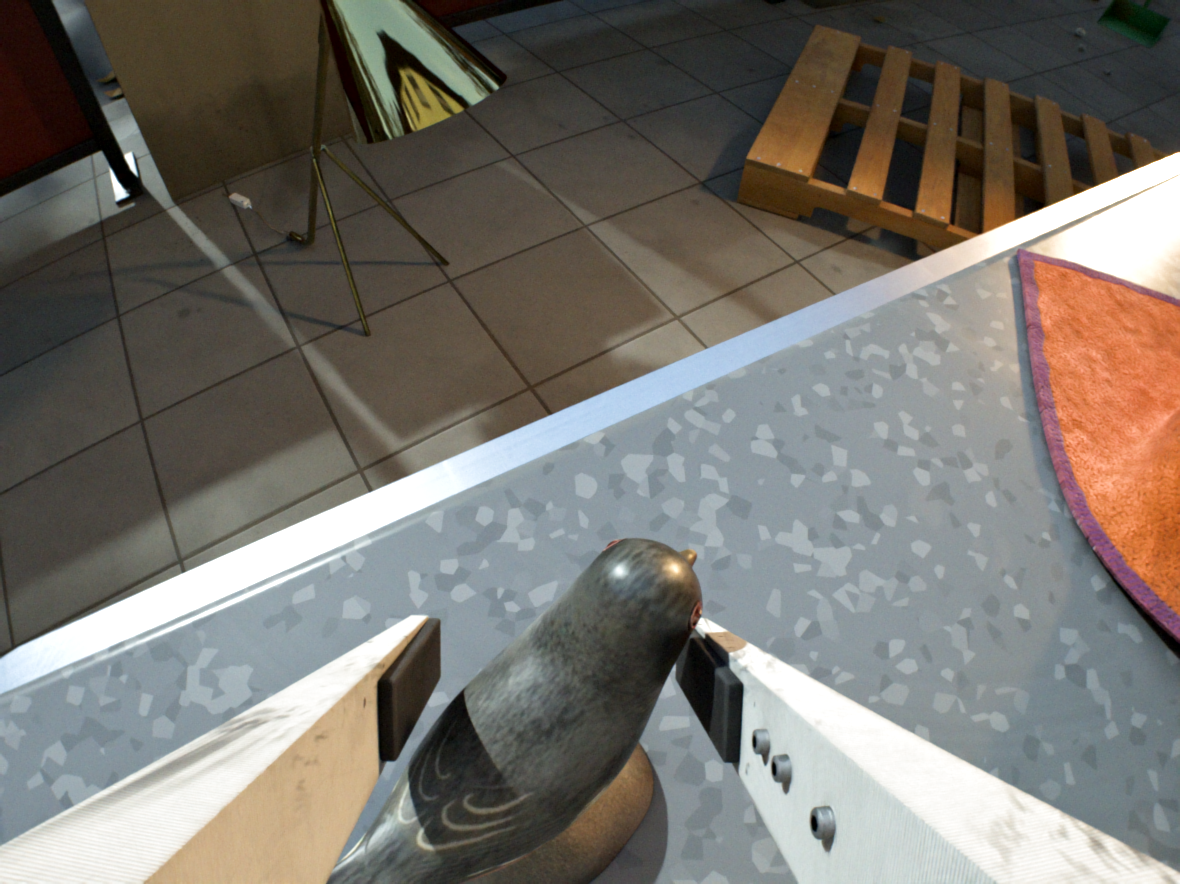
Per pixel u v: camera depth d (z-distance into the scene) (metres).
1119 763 0.123
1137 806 0.117
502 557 0.153
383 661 0.076
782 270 1.279
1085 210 0.253
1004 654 0.139
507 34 1.856
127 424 1.060
